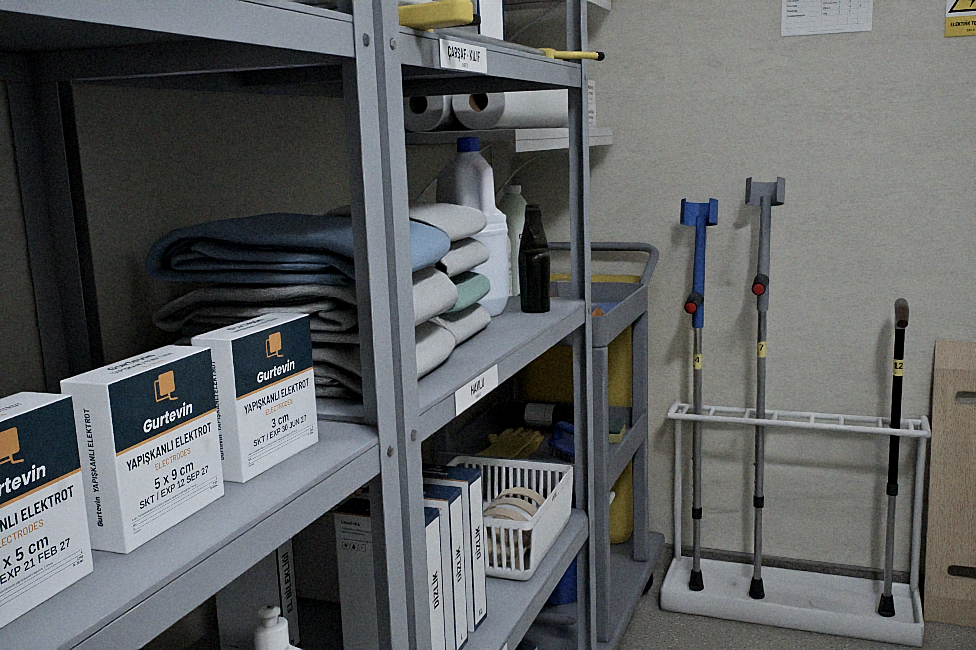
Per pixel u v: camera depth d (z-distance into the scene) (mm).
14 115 1077
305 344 945
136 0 634
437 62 1092
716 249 2503
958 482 2351
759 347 2378
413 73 1363
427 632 1116
